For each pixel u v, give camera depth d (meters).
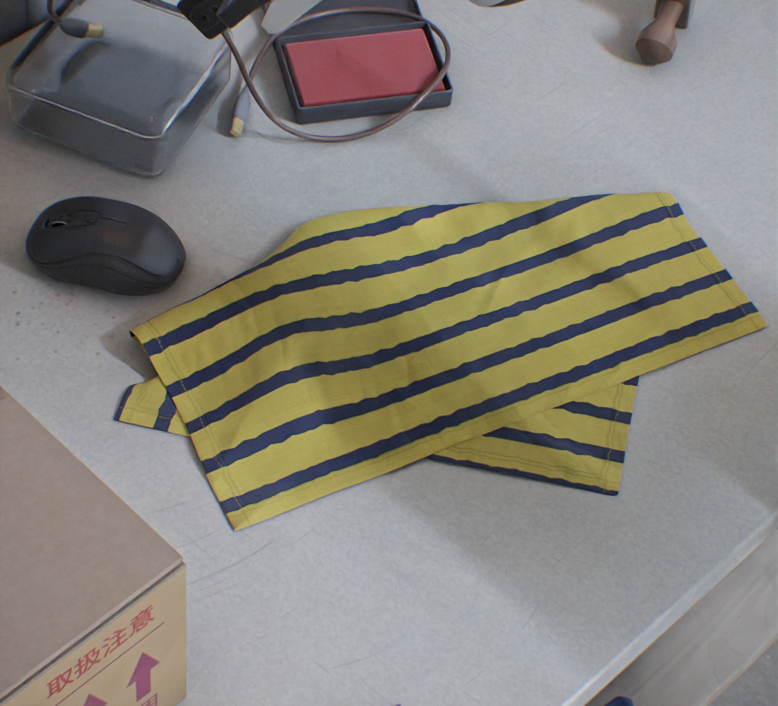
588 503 1.219
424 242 1.334
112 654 1.017
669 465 1.241
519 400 1.260
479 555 1.190
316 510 1.201
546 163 1.393
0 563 1.000
